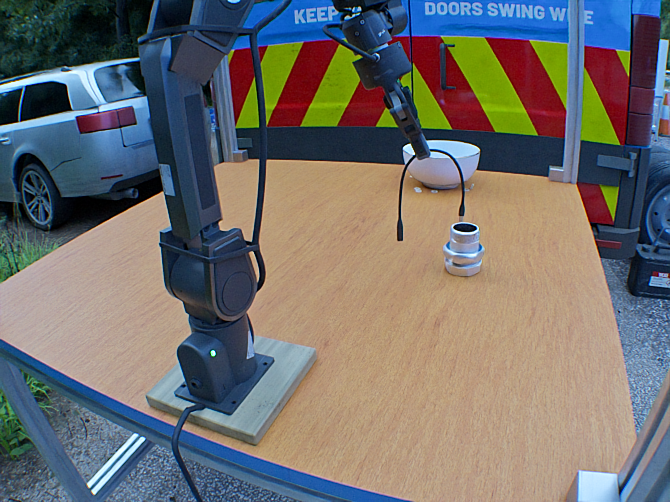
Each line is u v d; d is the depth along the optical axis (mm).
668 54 36251
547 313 608
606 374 478
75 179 3214
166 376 508
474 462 395
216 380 449
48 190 3306
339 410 475
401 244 843
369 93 1798
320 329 614
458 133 1729
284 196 1140
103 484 1030
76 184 3243
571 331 564
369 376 522
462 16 1522
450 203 1028
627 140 1488
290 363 525
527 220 917
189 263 441
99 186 3267
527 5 1413
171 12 356
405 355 553
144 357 569
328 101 1873
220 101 1440
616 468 355
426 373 520
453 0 1504
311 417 467
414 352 557
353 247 843
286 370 513
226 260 416
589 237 826
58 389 599
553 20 1403
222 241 410
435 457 406
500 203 1015
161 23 367
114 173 3260
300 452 423
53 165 3192
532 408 449
